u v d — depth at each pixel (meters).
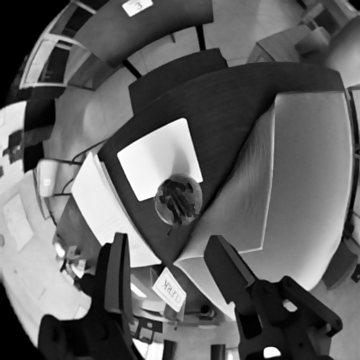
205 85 0.160
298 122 0.173
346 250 0.652
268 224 0.257
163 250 0.293
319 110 0.154
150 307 0.528
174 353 1.171
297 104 0.159
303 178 0.215
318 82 0.126
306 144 0.187
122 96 0.707
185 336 1.559
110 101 0.706
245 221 0.251
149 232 0.272
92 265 0.412
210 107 0.176
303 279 0.392
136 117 0.177
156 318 0.663
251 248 0.282
